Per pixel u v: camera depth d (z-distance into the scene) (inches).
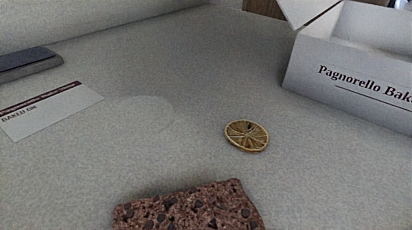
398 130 10.60
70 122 9.80
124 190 7.42
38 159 8.16
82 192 7.26
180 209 6.43
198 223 6.13
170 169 8.21
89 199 7.09
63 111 10.32
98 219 6.63
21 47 14.65
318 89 11.94
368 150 9.59
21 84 11.83
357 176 8.47
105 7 18.09
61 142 8.87
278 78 14.07
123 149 8.80
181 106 11.20
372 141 10.06
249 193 7.64
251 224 6.09
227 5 33.61
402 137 10.40
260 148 9.08
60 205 6.88
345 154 9.33
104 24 18.59
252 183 7.96
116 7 18.84
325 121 10.98
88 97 11.28
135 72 13.55
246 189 7.75
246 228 6.13
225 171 8.29
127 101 11.25
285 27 22.40
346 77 10.87
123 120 10.12
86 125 9.72
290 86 12.79
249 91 12.68
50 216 6.60
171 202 6.52
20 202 6.86
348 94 11.18
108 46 16.26
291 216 7.08
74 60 14.28
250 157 8.90
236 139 9.47
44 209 6.75
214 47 17.27
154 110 10.82
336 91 11.45
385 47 19.00
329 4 15.99
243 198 6.77
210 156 8.81
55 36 16.01
